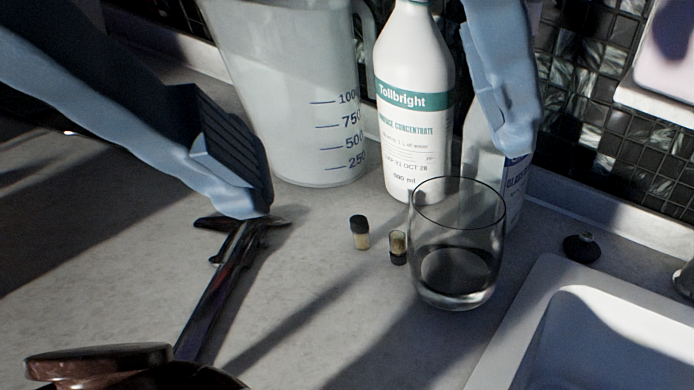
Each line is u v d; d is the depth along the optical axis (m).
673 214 0.453
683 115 0.304
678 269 0.453
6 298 0.260
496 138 0.146
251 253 0.324
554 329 0.417
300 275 0.327
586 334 0.424
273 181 0.400
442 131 0.373
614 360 0.436
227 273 0.309
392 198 0.425
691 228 0.444
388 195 0.427
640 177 0.436
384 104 0.348
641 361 0.423
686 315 0.383
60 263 0.286
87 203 0.329
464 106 0.448
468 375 0.298
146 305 0.278
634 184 0.444
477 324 0.333
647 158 0.419
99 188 0.343
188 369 0.157
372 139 0.498
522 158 0.342
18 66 0.080
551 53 0.381
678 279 0.427
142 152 0.115
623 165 0.433
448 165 0.412
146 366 0.134
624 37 0.352
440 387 0.286
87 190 0.338
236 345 0.273
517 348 0.310
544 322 0.382
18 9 0.076
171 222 0.335
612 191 0.459
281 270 0.326
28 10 0.078
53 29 0.081
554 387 0.482
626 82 0.317
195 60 0.512
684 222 0.451
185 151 0.118
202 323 0.276
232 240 0.330
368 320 0.311
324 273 0.334
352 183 0.427
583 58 0.374
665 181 0.430
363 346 0.294
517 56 0.112
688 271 0.410
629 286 0.393
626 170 0.436
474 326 0.331
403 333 0.310
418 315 0.325
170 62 0.517
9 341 0.243
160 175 0.370
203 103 0.122
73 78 0.086
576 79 0.389
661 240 0.463
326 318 0.304
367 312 0.316
